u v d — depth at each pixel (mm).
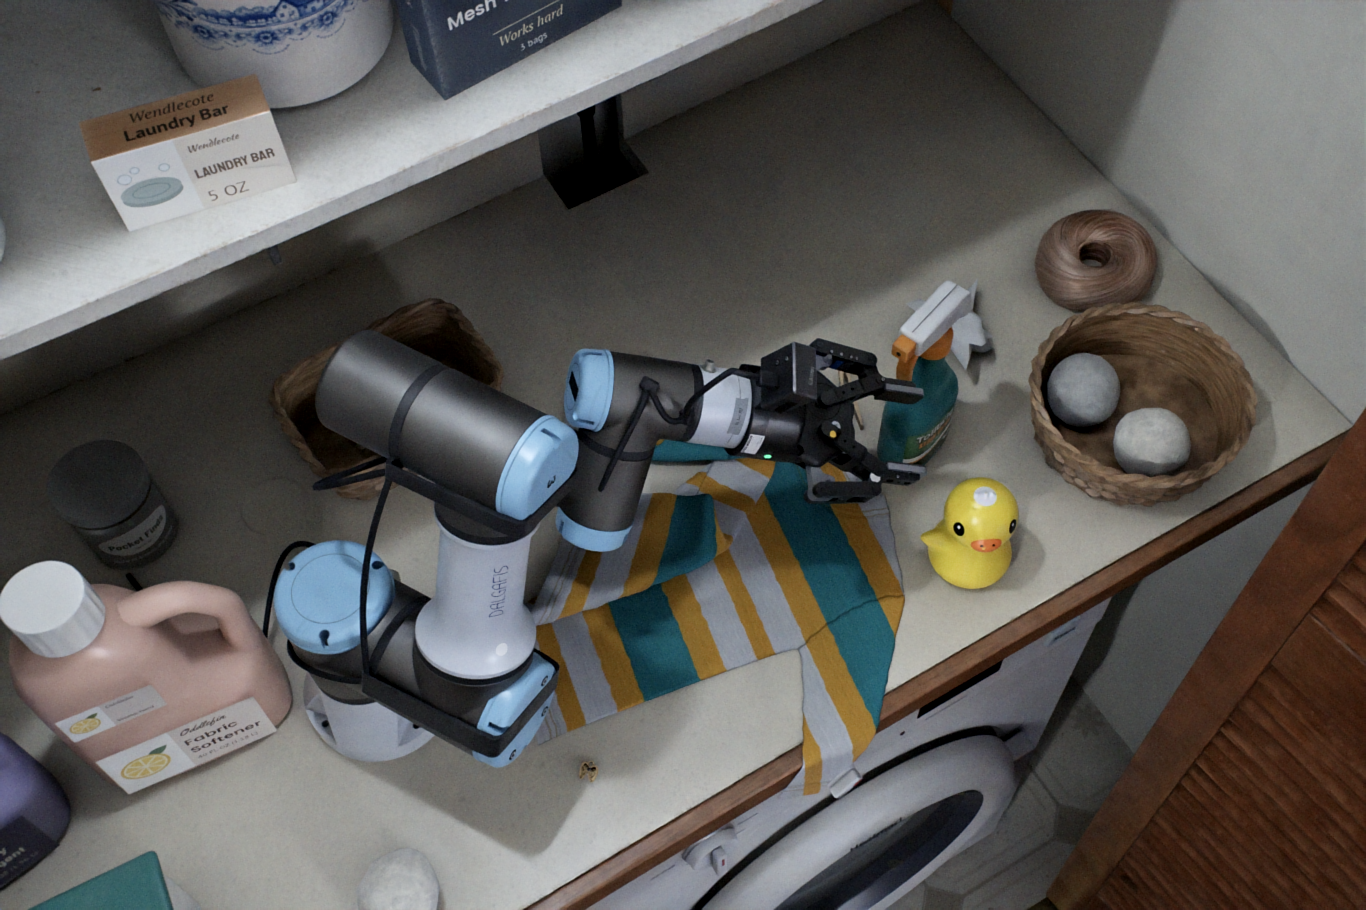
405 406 998
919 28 1744
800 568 1391
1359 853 1398
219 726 1260
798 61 1722
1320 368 1468
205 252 981
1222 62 1395
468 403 994
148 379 1513
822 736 1306
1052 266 1521
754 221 1606
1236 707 1425
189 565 1406
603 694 1330
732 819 1306
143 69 1063
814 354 1142
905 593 1379
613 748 1308
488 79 1056
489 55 1041
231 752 1313
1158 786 1639
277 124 1036
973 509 1298
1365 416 1063
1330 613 1231
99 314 974
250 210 998
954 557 1354
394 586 1180
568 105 1054
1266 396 1482
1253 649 1338
